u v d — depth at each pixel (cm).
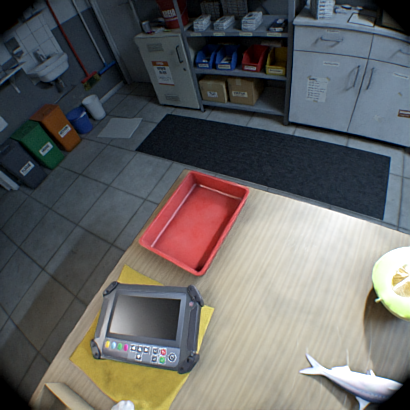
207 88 220.3
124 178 213.3
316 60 147.0
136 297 52.7
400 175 157.1
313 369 40.9
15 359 137.9
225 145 209.6
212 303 52.3
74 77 259.6
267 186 175.9
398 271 42.1
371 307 44.7
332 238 54.7
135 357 45.4
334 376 38.7
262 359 44.2
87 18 243.7
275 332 46.4
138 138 243.0
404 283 40.0
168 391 43.8
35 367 133.3
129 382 46.0
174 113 255.0
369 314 44.1
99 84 291.9
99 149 247.3
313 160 180.3
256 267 54.8
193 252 59.9
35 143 218.8
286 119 203.2
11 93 206.6
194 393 43.0
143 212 186.5
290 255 54.7
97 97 267.9
